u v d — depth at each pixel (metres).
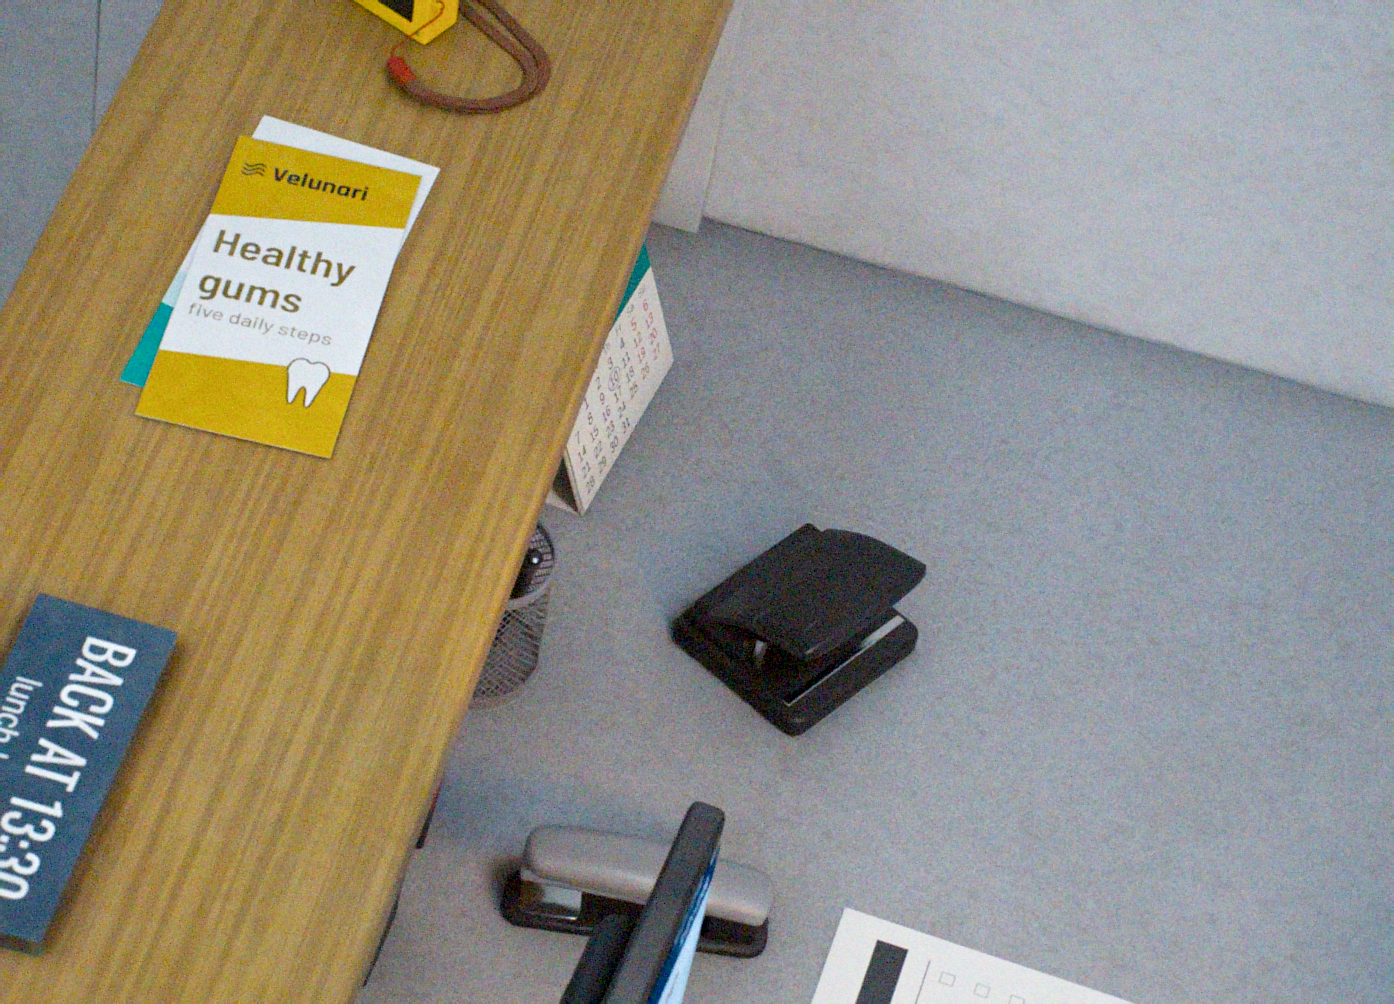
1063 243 2.627
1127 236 2.610
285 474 2.000
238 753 1.883
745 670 2.408
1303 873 2.386
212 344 2.049
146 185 2.119
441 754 1.902
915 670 2.447
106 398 2.017
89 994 1.784
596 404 2.486
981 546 2.521
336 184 2.137
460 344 2.075
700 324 2.614
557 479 2.507
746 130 2.624
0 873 1.805
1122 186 2.580
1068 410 2.610
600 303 2.109
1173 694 2.464
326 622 1.942
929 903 2.333
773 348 2.609
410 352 2.067
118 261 2.080
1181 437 2.608
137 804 1.855
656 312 2.551
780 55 2.571
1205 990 2.320
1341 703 2.478
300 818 1.863
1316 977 2.337
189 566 1.953
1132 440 2.600
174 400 2.020
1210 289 2.625
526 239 2.132
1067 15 2.492
